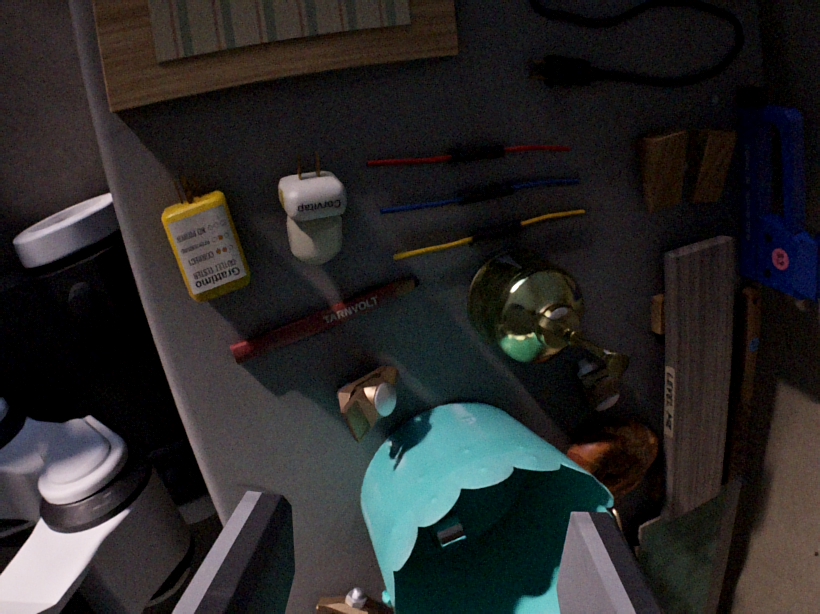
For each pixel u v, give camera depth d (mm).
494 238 502
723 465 729
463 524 597
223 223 400
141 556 611
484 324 501
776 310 713
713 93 549
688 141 554
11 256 1009
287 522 115
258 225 439
